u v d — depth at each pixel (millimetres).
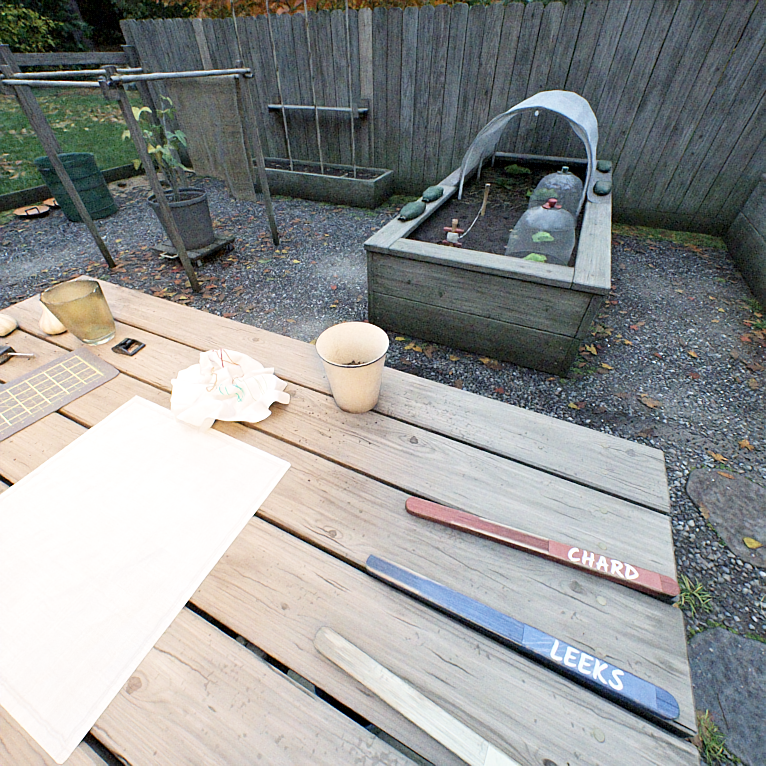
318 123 3946
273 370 565
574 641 318
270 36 3624
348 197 3727
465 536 387
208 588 352
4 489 435
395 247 1745
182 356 622
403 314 1970
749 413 1598
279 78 3834
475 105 3245
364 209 3685
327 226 3359
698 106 2671
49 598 346
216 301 2363
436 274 1735
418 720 273
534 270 1550
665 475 440
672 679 298
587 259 1623
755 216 2625
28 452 475
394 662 308
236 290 2453
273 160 4351
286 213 3636
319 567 366
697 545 1176
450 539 385
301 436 490
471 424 503
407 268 1784
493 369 1827
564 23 2707
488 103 3196
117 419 515
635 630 323
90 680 301
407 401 537
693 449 1459
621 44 2647
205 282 2562
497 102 3165
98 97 12432
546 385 1742
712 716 872
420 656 311
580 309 1541
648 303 2282
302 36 3501
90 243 3110
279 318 2210
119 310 736
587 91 2877
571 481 445
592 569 352
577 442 478
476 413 518
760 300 2258
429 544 381
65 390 558
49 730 279
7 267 2775
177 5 17961
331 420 511
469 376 1794
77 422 536
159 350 635
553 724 279
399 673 303
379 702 289
